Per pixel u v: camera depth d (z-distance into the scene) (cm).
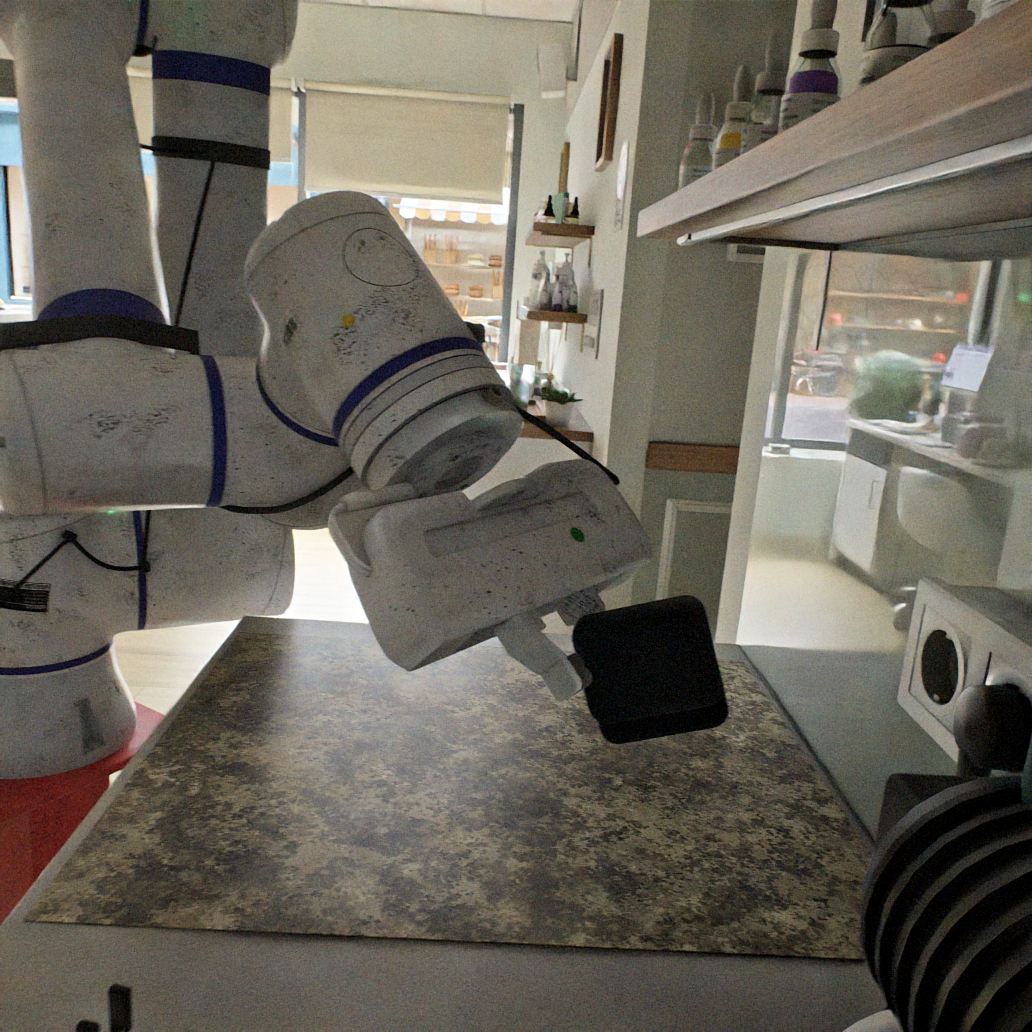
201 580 101.9
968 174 34.0
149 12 85.7
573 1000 49.6
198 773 69.1
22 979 48.3
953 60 28.0
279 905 55.2
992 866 26.3
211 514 100.2
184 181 91.5
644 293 222.2
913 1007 26.1
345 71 470.1
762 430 101.4
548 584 47.2
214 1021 46.5
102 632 100.8
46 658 96.2
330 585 389.0
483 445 50.0
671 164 215.2
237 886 56.7
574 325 349.7
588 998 49.8
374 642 96.6
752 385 106.4
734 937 55.2
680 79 210.7
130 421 53.2
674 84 211.0
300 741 74.9
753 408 105.4
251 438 56.6
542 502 51.5
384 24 465.1
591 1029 47.7
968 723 42.4
